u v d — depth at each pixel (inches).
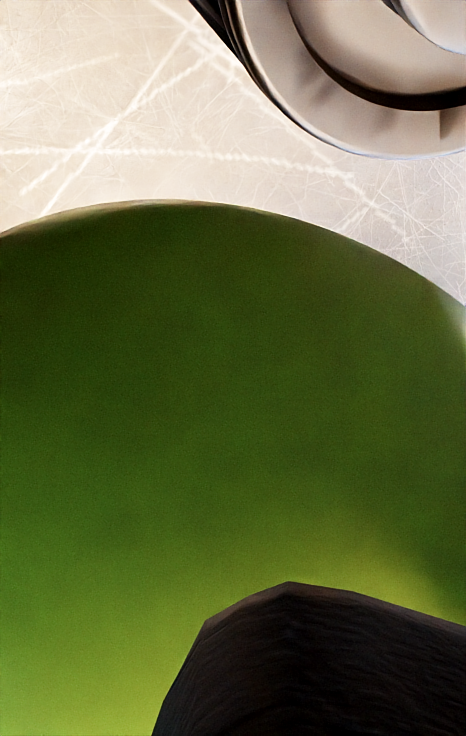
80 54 14.31
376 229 17.24
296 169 16.24
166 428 6.43
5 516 6.16
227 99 15.34
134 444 6.36
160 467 6.31
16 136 14.48
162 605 6.01
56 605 5.99
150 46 14.60
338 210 16.83
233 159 15.79
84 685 5.89
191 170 15.63
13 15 13.78
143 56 14.62
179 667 5.93
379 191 16.95
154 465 6.31
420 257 17.81
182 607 6.02
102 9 14.15
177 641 5.97
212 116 15.37
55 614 5.98
